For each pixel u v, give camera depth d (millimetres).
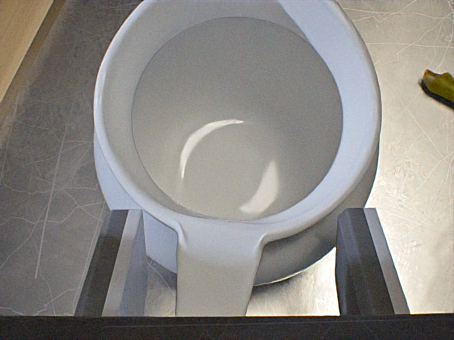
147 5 208
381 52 301
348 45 209
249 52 270
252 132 290
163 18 214
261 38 262
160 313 282
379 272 174
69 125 295
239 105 290
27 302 282
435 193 291
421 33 303
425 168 293
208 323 140
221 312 187
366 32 303
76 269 285
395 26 304
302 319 140
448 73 290
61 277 284
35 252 286
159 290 283
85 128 295
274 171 287
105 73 208
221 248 196
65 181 291
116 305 164
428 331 137
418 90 299
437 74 292
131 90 217
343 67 214
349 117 214
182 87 278
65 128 295
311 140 283
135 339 136
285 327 139
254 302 283
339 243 199
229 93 287
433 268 285
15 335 137
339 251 199
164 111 280
